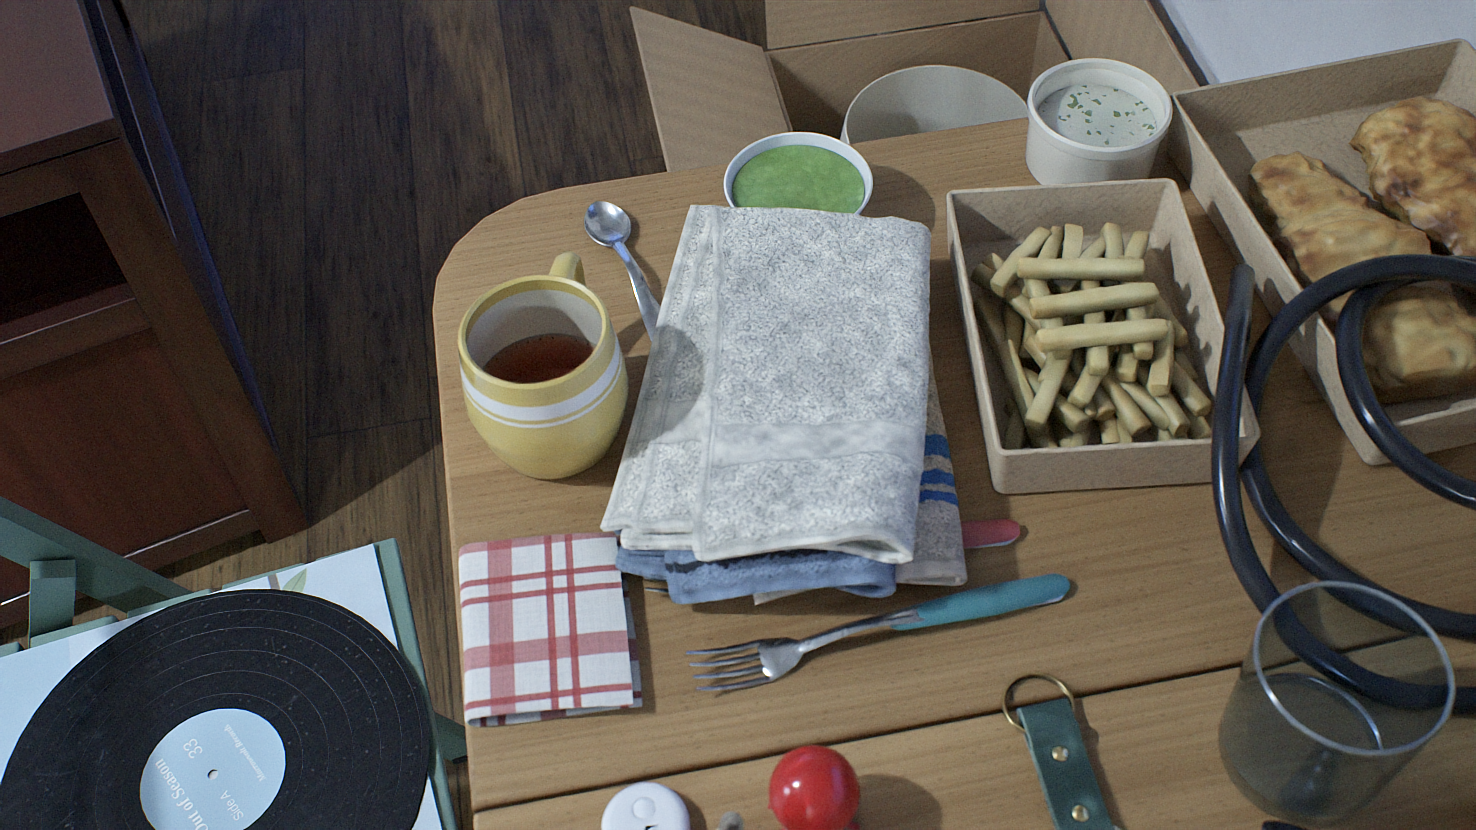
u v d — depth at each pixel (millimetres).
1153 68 1571
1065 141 897
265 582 1100
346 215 2002
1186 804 684
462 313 891
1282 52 1359
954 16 1850
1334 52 1269
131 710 1035
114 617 1092
